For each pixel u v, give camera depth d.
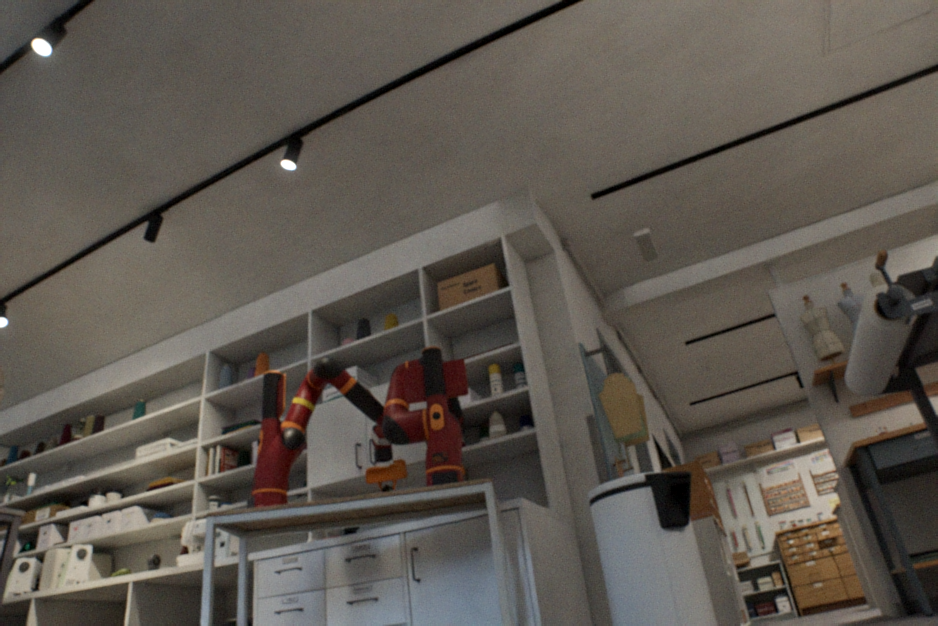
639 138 3.308
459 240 3.623
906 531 3.212
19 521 2.753
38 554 4.258
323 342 3.940
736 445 7.838
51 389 5.024
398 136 3.111
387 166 3.287
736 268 4.312
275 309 4.094
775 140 3.417
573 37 2.703
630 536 1.986
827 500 7.051
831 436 3.613
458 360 2.519
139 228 3.443
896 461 2.948
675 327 5.357
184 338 4.426
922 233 4.480
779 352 6.172
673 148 3.401
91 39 2.393
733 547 7.299
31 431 5.118
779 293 4.150
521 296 3.390
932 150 3.623
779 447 7.379
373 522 2.328
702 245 4.286
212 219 3.466
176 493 3.918
